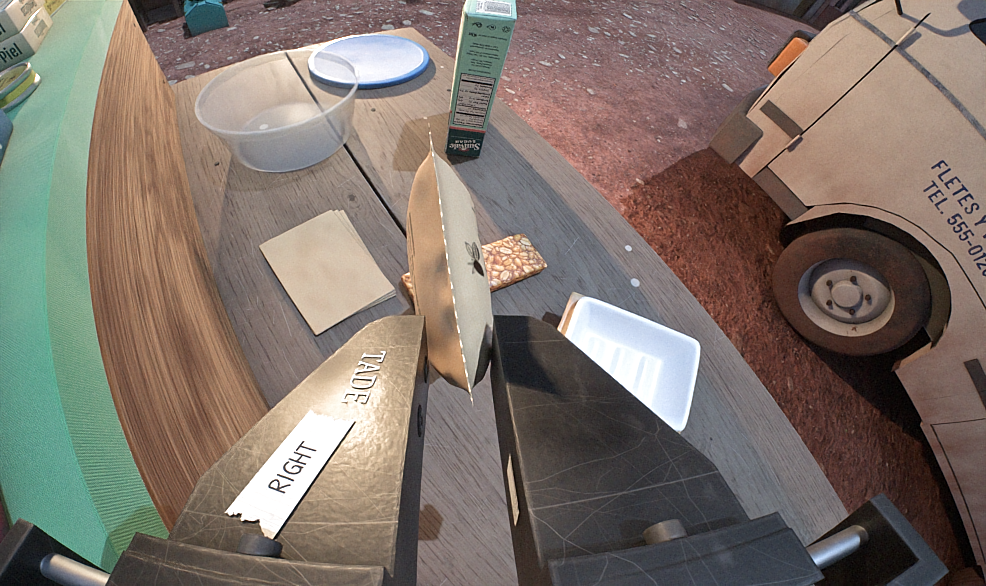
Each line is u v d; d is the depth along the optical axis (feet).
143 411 0.319
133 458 0.257
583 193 1.279
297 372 0.819
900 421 4.094
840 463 3.578
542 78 5.895
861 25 1.935
